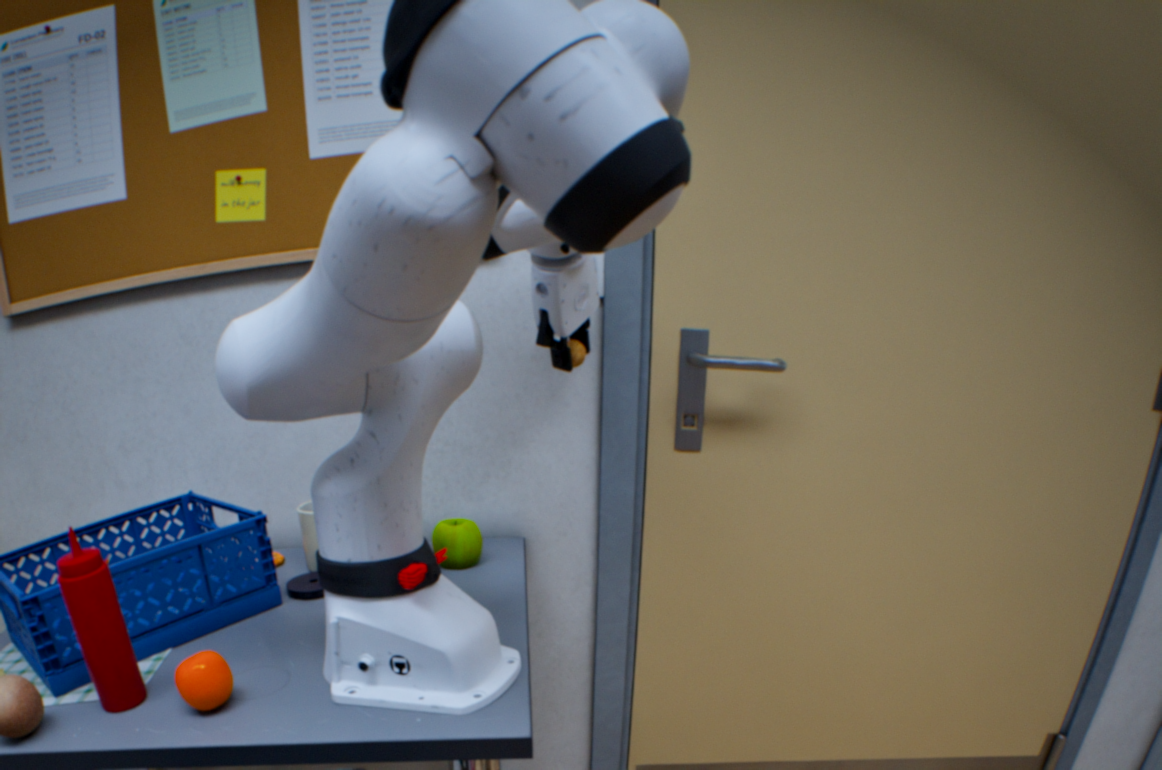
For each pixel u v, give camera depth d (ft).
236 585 3.011
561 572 4.064
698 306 3.236
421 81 1.094
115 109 2.482
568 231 1.278
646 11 1.151
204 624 2.965
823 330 3.286
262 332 1.793
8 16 2.108
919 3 2.278
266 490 3.722
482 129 1.154
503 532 3.920
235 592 3.021
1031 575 4.061
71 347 3.174
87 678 2.655
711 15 2.403
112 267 2.936
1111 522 3.830
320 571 2.387
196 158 2.679
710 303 3.226
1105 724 4.734
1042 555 3.980
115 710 2.473
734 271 3.130
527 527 3.907
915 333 3.267
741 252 3.074
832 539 3.956
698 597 4.165
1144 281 2.966
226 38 2.355
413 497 2.297
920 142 2.693
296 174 2.775
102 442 3.490
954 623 4.264
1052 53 2.328
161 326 3.170
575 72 1.039
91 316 3.095
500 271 3.131
